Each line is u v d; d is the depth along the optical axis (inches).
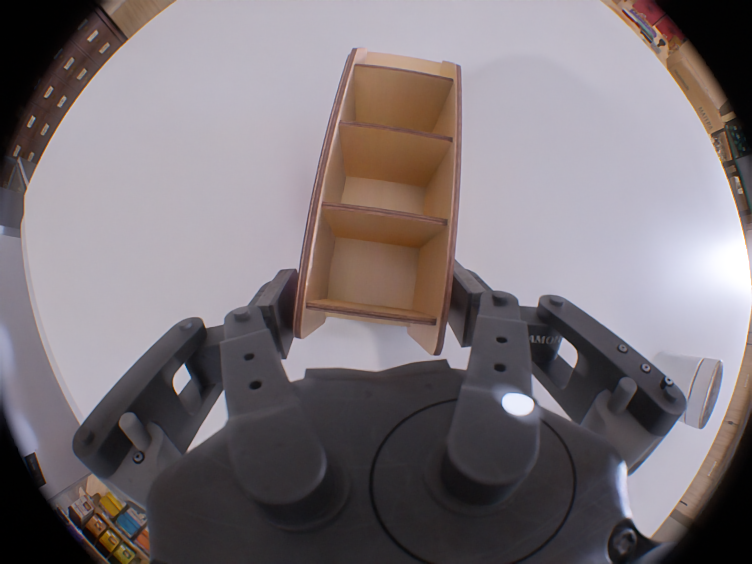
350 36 6.84
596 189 7.13
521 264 6.86
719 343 7.84
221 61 6.58
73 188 6.07
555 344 2.89
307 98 6.69
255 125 6.60
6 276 5.69
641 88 7.83
